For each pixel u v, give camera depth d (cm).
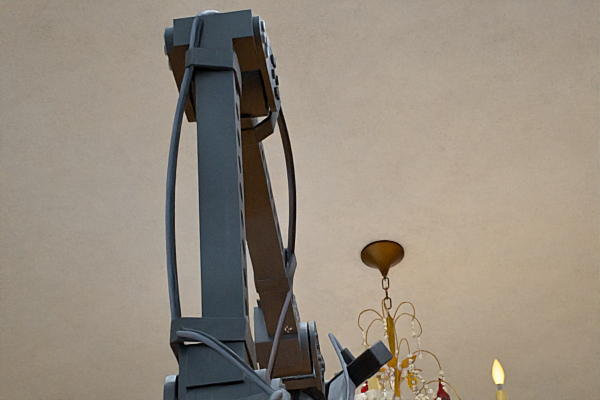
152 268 444.7
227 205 123.4
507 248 446.0
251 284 453.0
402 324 472.4
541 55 386.4
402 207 429.4
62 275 445.1
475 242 443.1
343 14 372.3
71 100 390.2
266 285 161.6
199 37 132.9
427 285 457.8
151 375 486.7
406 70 388.1
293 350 168.1
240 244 121.2
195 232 433.2
